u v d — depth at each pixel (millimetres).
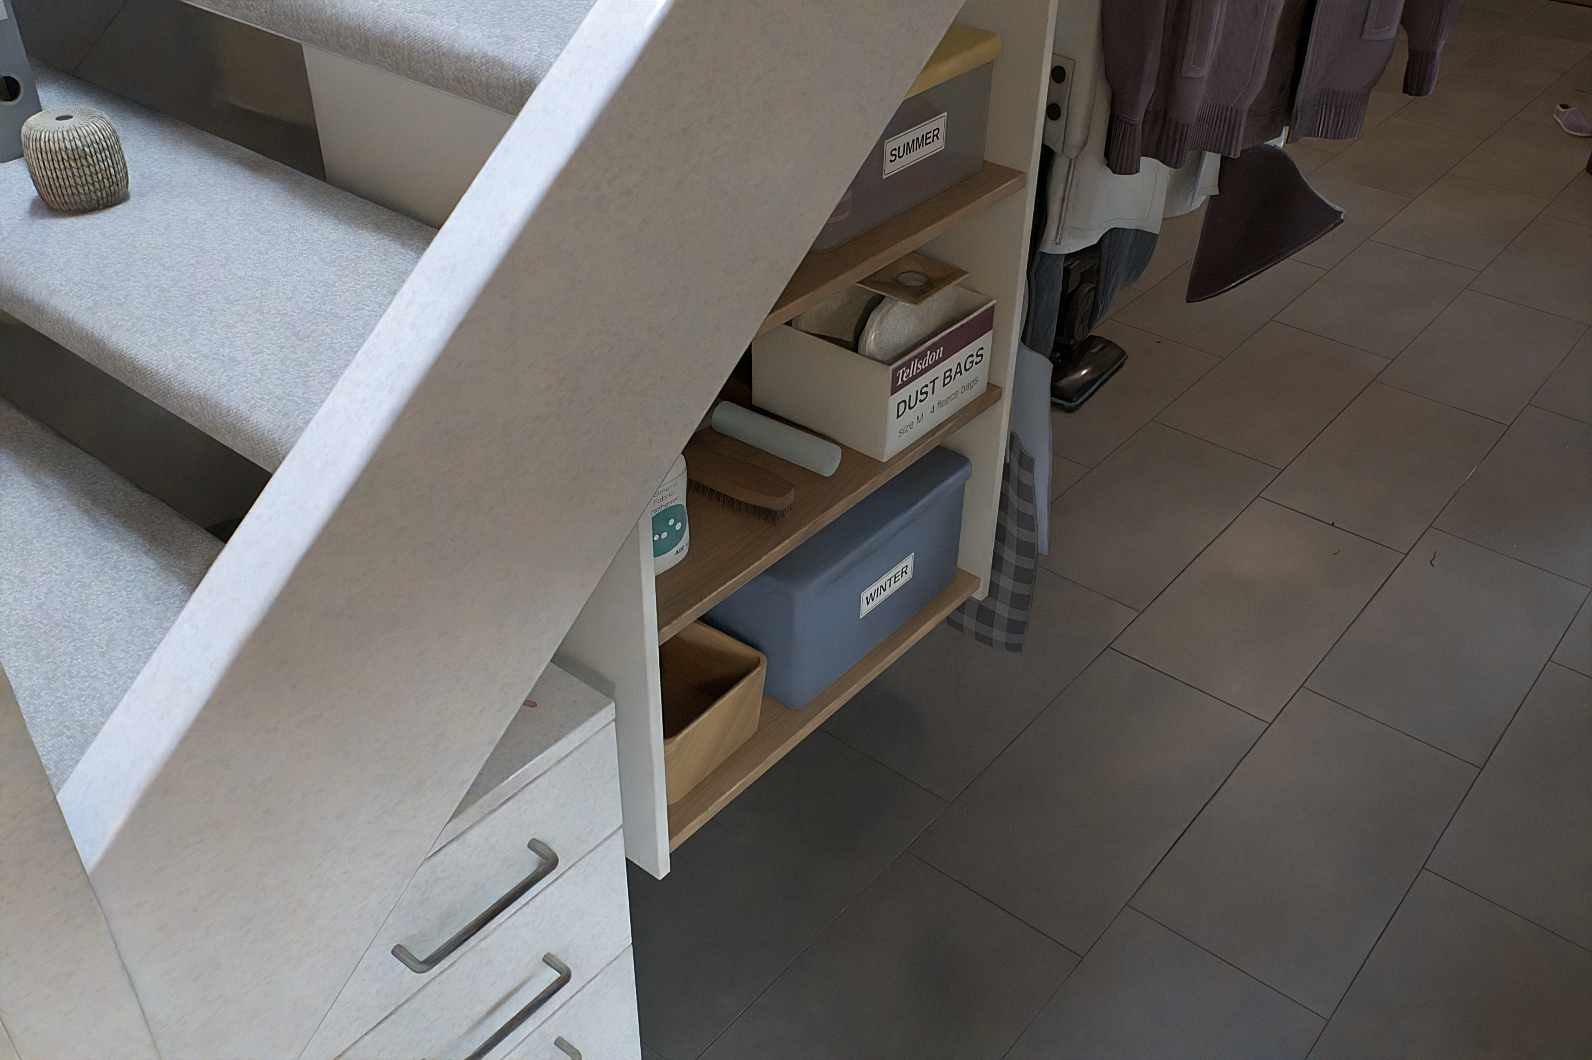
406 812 1054
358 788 1004
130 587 1129
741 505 1603
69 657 1063
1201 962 1996
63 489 1235
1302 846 2167
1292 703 2418
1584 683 2469
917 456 1710
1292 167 2163
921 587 1907
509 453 993
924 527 1845
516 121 955
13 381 1778
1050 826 2192
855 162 1180
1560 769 2303
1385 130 4538
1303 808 2229
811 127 1116
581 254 973
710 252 1079
